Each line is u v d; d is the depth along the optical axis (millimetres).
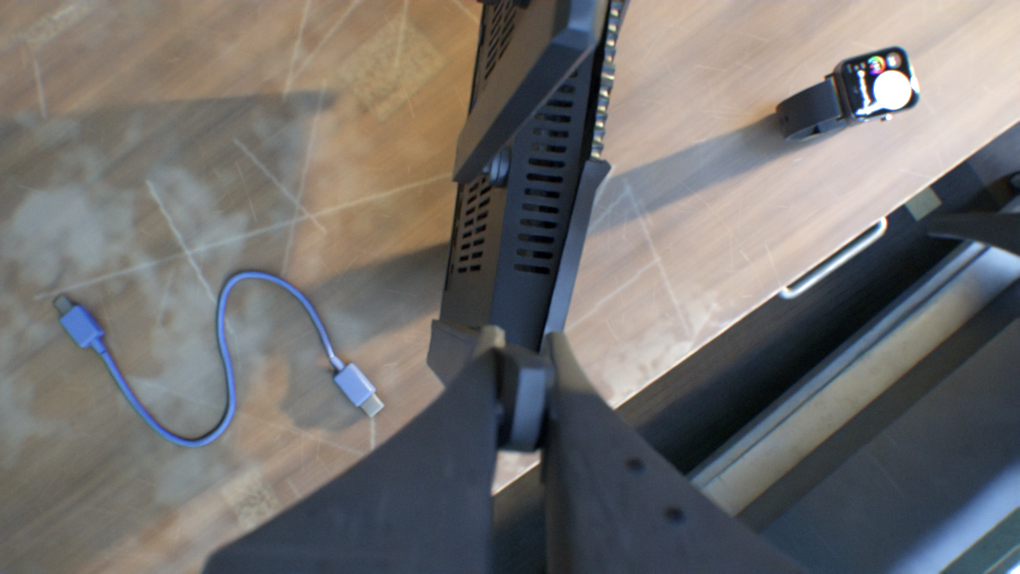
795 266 481
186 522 496
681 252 484
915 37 478
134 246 496
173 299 496
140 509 497
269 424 494
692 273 483
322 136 492
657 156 484
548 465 135
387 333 491
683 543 106
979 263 1090
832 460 1027
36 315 499
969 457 993
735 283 483
